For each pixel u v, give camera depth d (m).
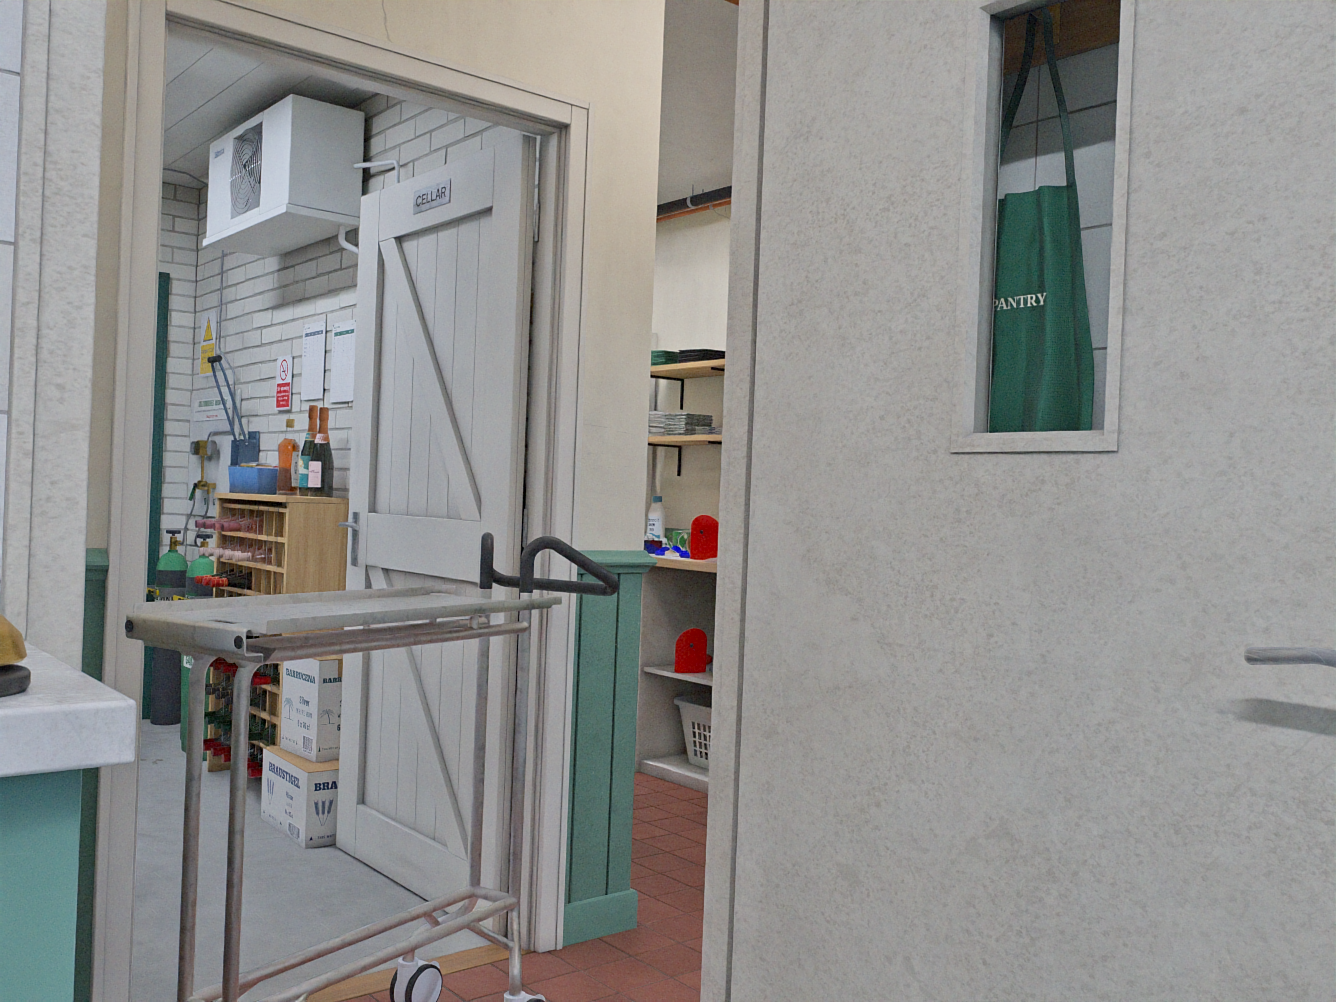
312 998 2.620
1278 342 1.102
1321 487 1.069
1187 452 1.166
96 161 1.089
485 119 2.896
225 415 5.280
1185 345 1.171
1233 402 1.132
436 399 3.296
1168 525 1.179
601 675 3.052
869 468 1.481
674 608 5.012
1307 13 1.090
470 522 3.129
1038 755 1.284
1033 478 1.299
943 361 1.398
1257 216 1.120
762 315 1.638
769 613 1.611
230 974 1.905
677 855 3.782
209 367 5.504
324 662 3.842
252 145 4.544
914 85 1.443
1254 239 1.122
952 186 1.395
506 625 2.468
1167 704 1.174
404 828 3.376
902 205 1.452
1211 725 1.140
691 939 3.067
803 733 1.555
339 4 2.555
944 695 1.383
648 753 4.942
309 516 4.121
